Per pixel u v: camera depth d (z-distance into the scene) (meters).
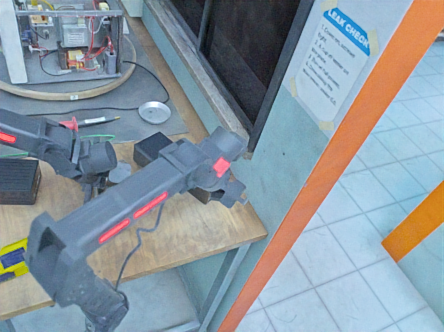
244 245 1.147
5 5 1.049
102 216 0.515
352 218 2.434
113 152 0.827
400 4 0.606
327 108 0.794
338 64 0.744
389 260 2.269
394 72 0.711
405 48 0.668
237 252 1.167
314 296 2.002
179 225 1.056
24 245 0.889
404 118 3.377
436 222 1.978
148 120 1.270
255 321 1.843
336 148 0.841
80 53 1.255
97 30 1.198
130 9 1.711
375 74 0.689
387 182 2.743
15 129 0.689
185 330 1.599
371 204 2.556
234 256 1.189
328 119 0.797
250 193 1.158
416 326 2.011
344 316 1.961
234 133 0.770
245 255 1.266
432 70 4.167
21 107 1.225
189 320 1.779
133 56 1.477
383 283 2.149
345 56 0.725
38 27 1.226
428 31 0.659
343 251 2.241
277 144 0.982
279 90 0.932
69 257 0.467
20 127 0.698
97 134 1.216
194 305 1.679
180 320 1.770
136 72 1.482
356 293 2.068
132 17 1.769
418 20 0.625
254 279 1.309
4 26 1.060
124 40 1.533
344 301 2.020
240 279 1.336
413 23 0.625
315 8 0.773
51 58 1.328
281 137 0.961
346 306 2.002
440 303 2.046
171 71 1.544
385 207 2.566
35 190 1.001
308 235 2.265
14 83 1.199
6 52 1.116
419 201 2.679
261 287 1.421
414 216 2.090
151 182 0.565
